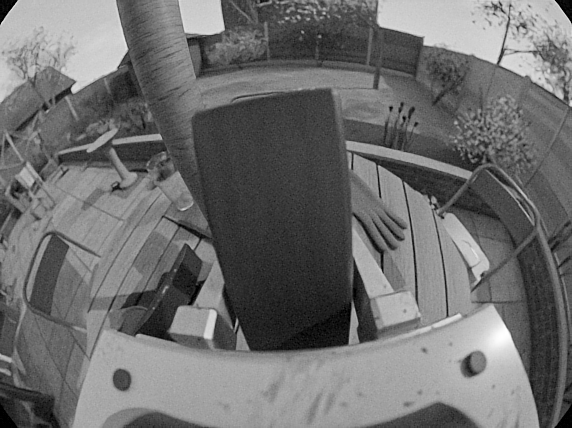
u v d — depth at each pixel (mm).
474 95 2146
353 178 511
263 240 52
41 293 306
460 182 1135
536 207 1005
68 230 1412
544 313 402
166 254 397
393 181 509
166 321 266
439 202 1360
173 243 416
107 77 4302
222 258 54
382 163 1296
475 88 2061
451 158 1460
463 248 615
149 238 428
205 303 55
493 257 964
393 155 1240
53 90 2659
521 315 597
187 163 127
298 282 55
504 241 1026
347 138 1647
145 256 394
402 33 3979
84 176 2189
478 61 1703
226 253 54
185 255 298
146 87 79
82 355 630
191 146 118
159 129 106
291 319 59
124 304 313
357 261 66
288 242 52
